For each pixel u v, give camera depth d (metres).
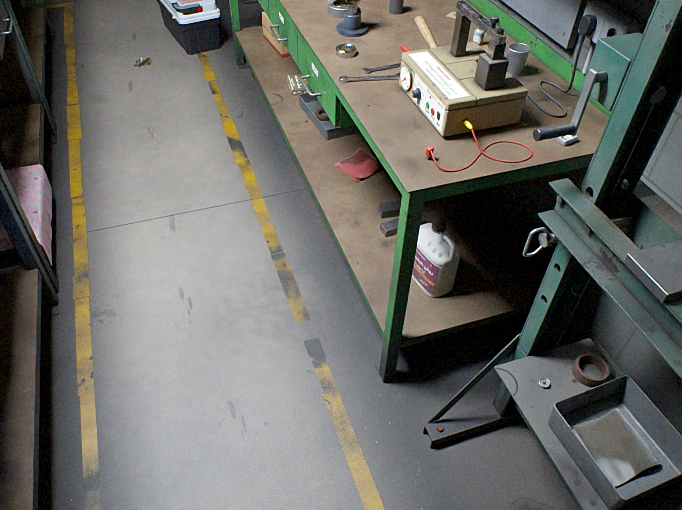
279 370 2.077
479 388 2.040
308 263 2.453
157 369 2.070
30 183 2.445
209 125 3.175
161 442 1.876
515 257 2.190
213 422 1.929
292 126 2.788
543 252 2.135
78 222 2.605
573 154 1.533
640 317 1.151
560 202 1.333
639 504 1.366
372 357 2.123
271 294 2.328
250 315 2.250
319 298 2.317
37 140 2.667
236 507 1.735
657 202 1.258
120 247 2.499
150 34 3.942
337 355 2.127
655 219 1.236
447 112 1.508
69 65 3.617
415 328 1.945
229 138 3.090
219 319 2.234
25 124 2.757
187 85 3.473
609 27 1.541
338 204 2.388
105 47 3.796
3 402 1.722
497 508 1.748
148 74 3.557
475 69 1.619
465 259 2.178
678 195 1.508
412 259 1.618
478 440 1.901
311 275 2.404
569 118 1.657
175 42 3.865
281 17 2.304
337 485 1.788
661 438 1.450
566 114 1.672
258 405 1.977
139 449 1.858
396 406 1.984
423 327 1.948
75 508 1.725
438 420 1.895
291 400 1.992
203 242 2.530
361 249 2.205
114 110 3.264
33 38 3.387
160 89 3.434
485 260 2.176
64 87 3.430
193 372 2.064
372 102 1.699
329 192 2.442
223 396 1.998
